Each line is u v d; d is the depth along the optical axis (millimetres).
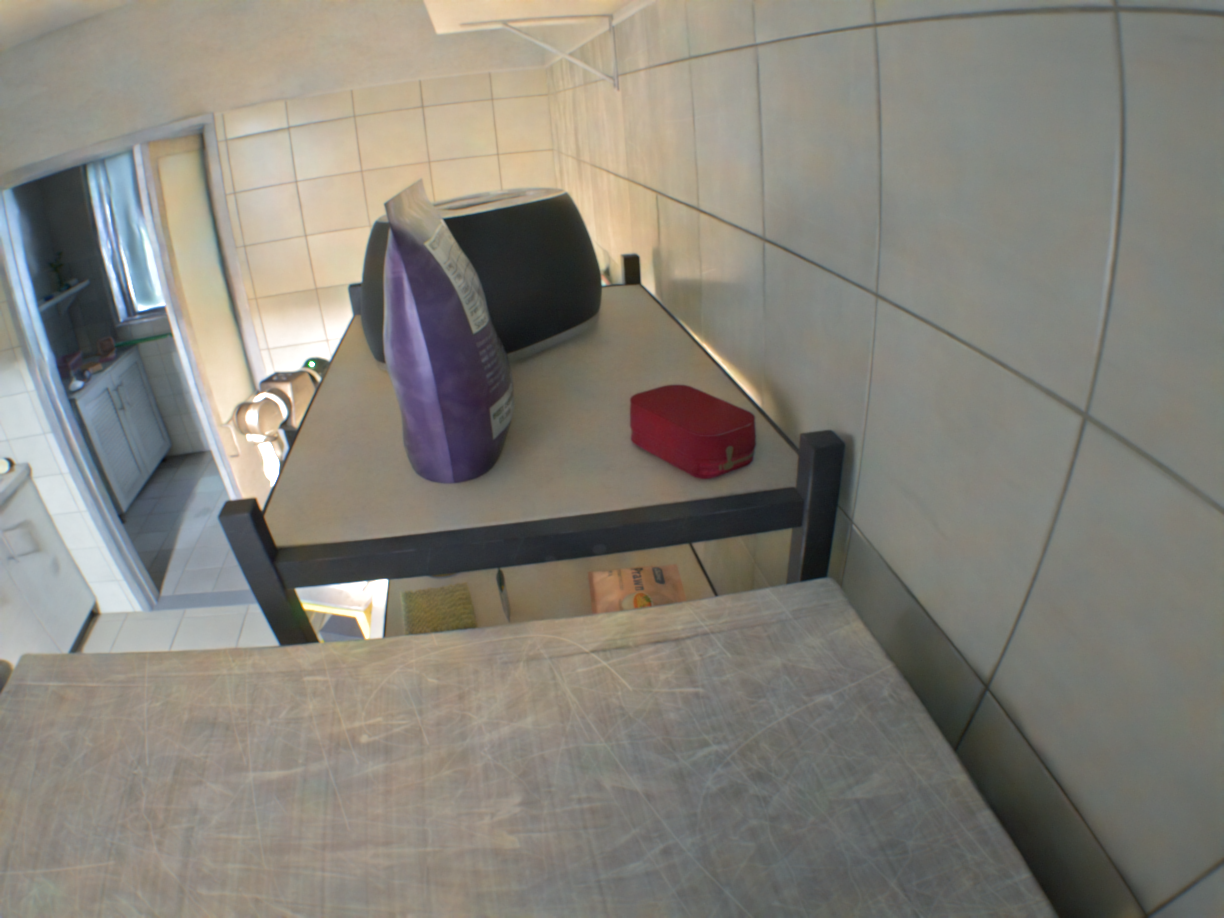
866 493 519
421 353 526
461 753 345
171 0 1604
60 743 326
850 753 329
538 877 273
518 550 520
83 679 381
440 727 363
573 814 308
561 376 783
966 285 354
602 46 1130
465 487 579
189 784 313
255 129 1914
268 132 1928
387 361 556
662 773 329
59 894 224
